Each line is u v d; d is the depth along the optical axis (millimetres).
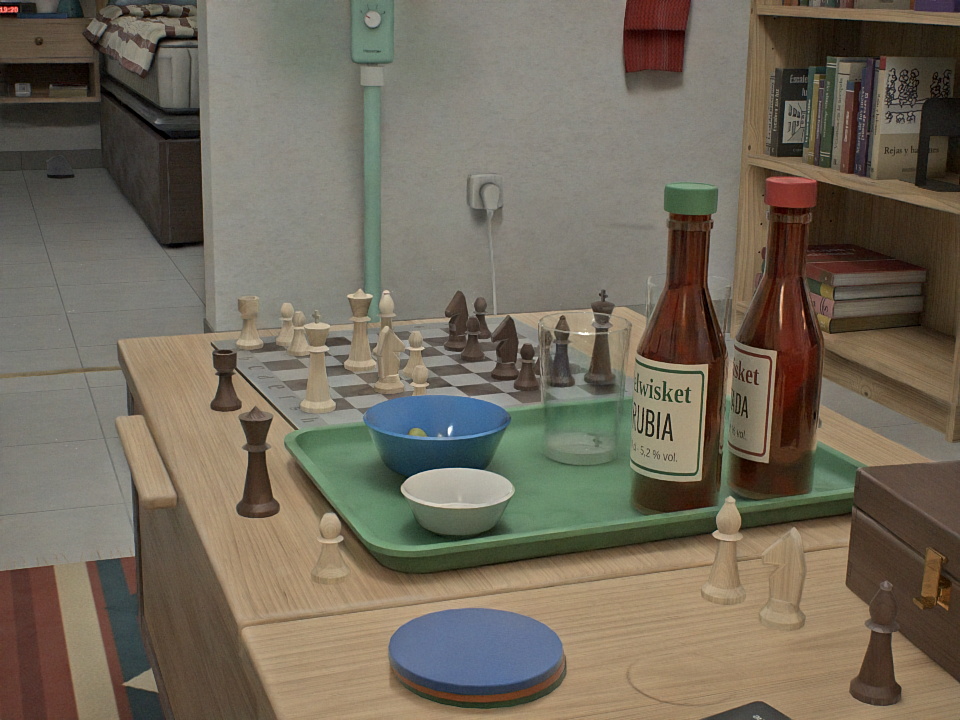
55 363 2909
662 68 2997
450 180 2957
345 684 712
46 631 1705
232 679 882
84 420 2538
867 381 2761
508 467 1019
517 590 833
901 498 772
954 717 688
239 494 969
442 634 735
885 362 2681
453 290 3021
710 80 3101
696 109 3107
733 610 805
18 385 2747
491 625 746
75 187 5360
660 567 864
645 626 783
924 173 2636
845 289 2879
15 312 3345
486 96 2937
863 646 762
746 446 951
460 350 1340
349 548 881
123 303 3457
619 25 2997
